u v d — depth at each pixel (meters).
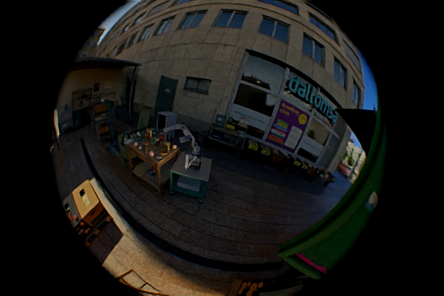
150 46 3.020
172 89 3.587
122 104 3.736
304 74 2.414
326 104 2.470
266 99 6.426
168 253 0.593
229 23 2.226
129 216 0.767
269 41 2.219
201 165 1.485
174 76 3.566
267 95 6.301
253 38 2.329
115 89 2.834
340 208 0.098
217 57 2.976
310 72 2.234
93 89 1.487
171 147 1.381
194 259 0.665
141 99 4.330
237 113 3.875
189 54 3.078
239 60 2.873
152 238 0.685
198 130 4.232
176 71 3.465
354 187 0.075
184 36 2.696
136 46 3.010
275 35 2.078
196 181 1.510
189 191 1.398
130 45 3.053
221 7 1.631
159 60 3.342
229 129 3.379
